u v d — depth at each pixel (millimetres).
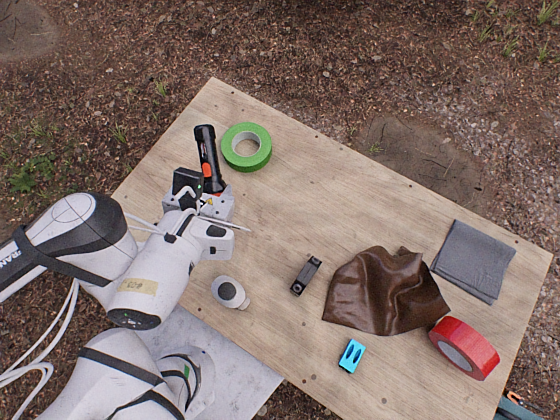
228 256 563
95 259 441
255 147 944
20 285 399
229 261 838
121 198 899
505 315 787
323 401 734
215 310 800
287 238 856
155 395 521
